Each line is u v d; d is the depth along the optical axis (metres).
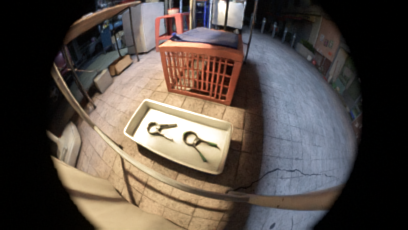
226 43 0.378
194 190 0.157
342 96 1.185
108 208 0.079
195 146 0.366
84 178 0.089
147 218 0.145
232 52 0.332
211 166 0.325
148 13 0.624
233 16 1.442
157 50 0.972
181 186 0.160
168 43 0.389
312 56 2.423
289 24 3.970
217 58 0.847
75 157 0.204
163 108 0.425
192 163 0.329
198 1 1.288
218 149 0.362
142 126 0.398
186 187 0.160
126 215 0.105
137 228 0.073
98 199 0.077
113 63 0.747
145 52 0.986
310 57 2.384
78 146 0.259
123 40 1.361
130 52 0.987
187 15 0.825
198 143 0.373
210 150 0.360
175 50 0.379
